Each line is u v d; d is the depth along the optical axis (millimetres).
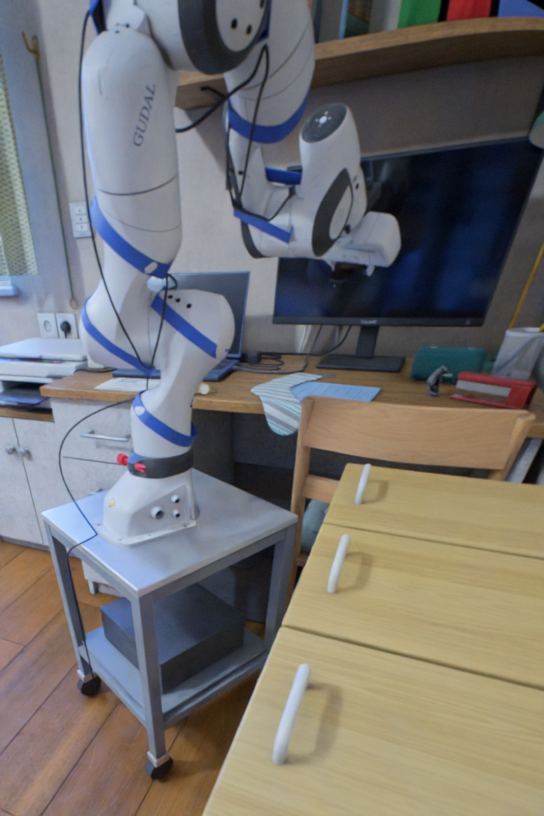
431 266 1112
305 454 908
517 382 908
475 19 845
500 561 543
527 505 647
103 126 512
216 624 1089
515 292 1202
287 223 785
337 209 761
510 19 827
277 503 1456
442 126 1092
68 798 1104
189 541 870
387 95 1098
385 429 789
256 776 340
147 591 771
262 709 387
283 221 787
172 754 1188
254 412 1055
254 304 1453
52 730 1261
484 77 1027
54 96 1356
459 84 1047
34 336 1830
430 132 1104
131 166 533
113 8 496
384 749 353
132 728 1257
